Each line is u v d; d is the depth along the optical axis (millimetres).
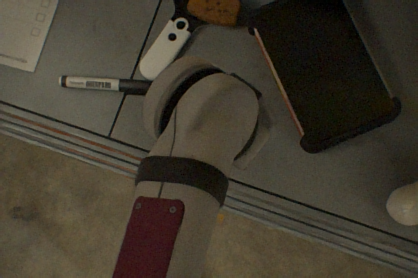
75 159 1606
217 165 330
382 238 791
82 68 864
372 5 850
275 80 819
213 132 332
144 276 302
